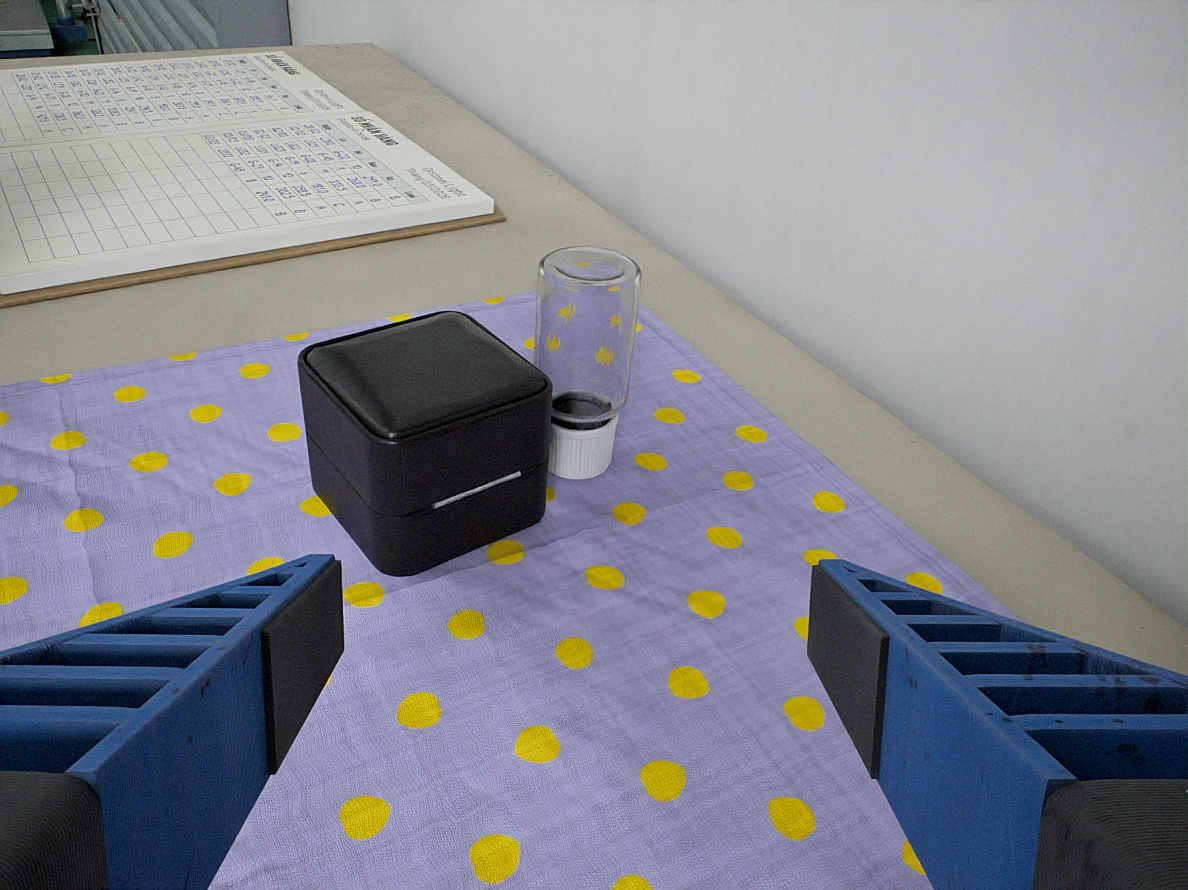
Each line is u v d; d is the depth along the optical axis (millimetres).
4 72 697
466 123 709
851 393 422
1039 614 312
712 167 512
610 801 241
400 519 287
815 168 443
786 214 468
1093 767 85
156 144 586
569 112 636
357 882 218
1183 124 295
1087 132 323
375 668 271
